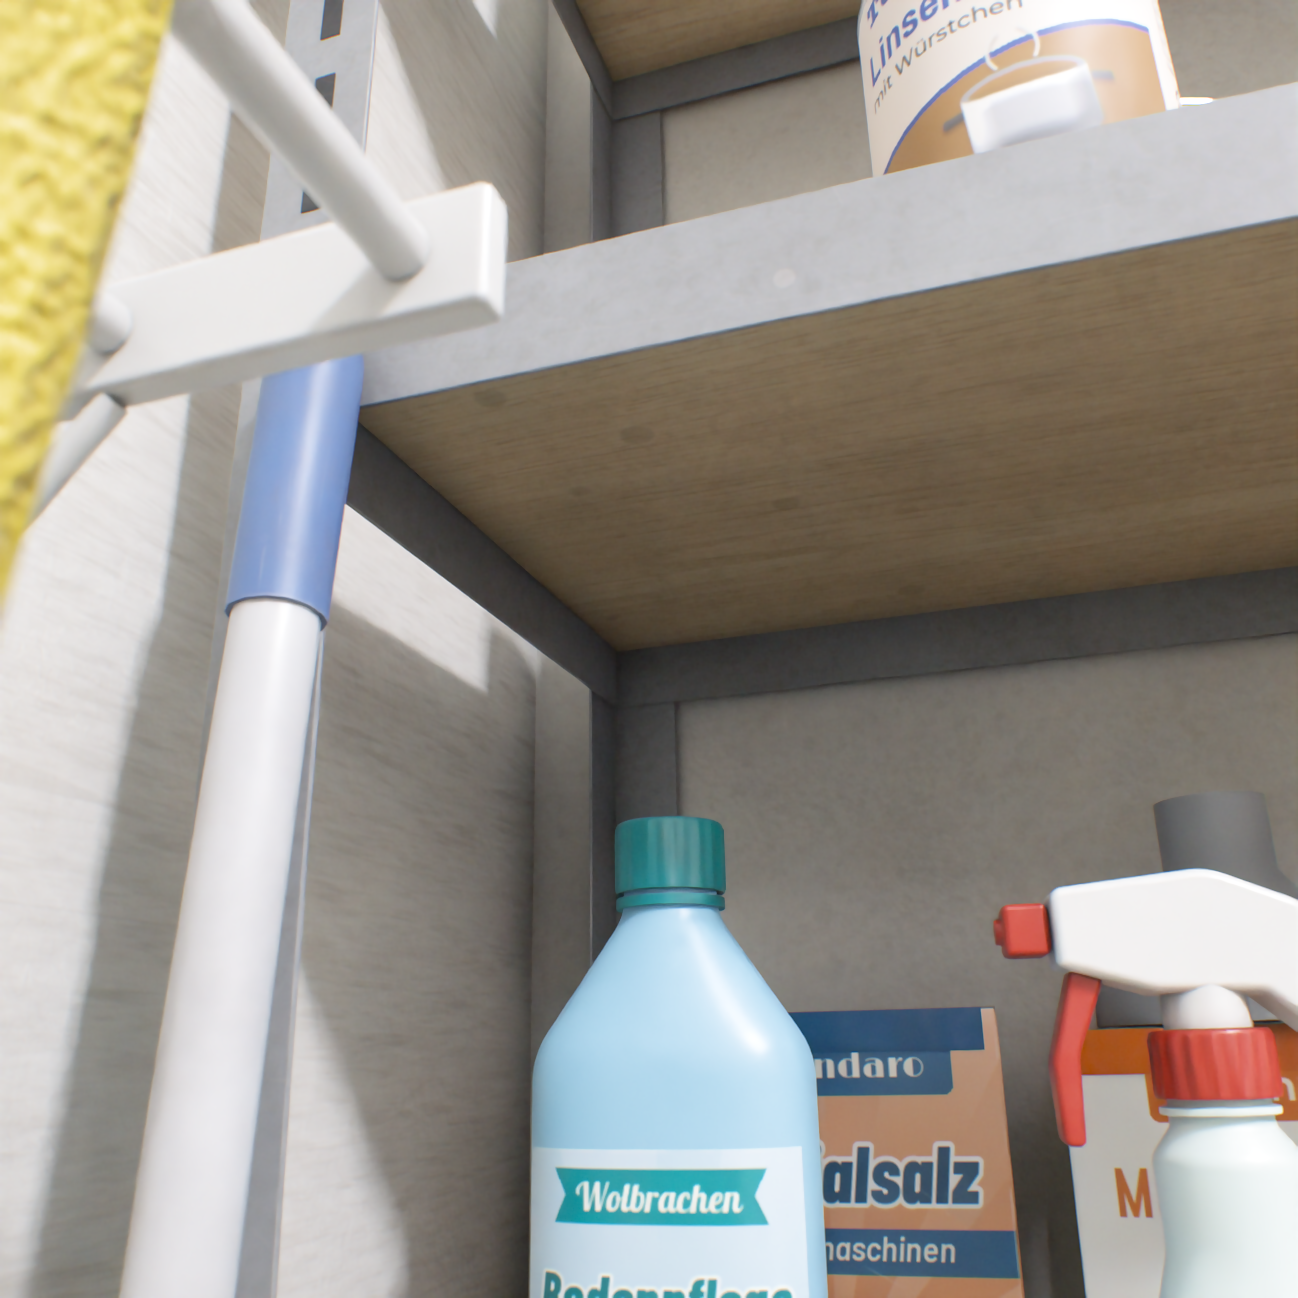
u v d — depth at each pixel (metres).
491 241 0.186
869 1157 0.448
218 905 0.263
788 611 0.613
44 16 0.095
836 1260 0.439
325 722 0.476
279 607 0.296
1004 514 0.505
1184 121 0.291
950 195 0.306
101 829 0.353
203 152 0.441
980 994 0.560
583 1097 0.356
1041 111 0.330
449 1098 0.535
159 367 0.200
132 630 0.376
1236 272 0.346
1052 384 0.405
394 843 0.516
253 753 0.279
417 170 0.619
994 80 0.339
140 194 0.404
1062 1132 0.316
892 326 0.371
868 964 0.581
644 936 0.377
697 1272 0.332
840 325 0.370
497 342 0.341
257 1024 0.259
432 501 0.473
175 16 0.138
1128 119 0.296
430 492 0.472
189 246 0.427
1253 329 0.374
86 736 0.352
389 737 0.523
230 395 0.441
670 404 0.414
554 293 0.339
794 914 0.601
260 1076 0.259
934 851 0.588
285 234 0.381
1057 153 0.300
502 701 0.643
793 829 0.615
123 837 0.362
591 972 0.382
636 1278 0.335
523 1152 0.600
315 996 0.447
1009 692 0.600
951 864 0.583
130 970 0.358
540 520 0.503
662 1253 0.336
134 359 0.203
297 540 0.303
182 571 0.403
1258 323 0.371
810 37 0.765
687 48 0.781
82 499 0.362
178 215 0.423
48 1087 0.322
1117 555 0.549
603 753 0.637
